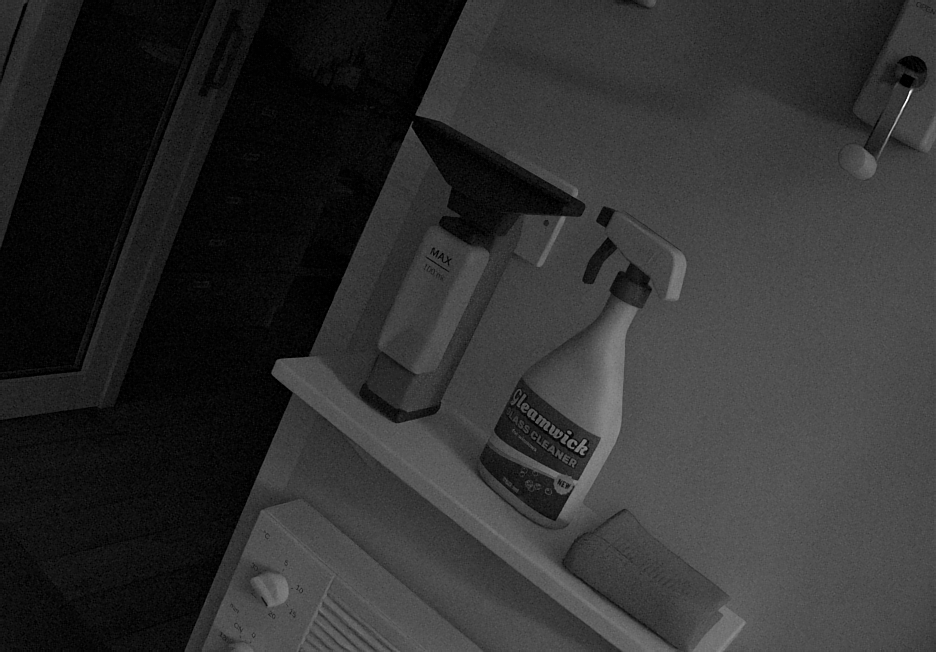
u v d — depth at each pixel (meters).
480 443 1.012
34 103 2.005
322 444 1.159
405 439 0.943
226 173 3.116
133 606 2.040
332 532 1.103
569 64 0.988
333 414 0.942
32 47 1.928
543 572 0.833
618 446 0.972
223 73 2.346
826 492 0.869
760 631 0.901
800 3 0.868
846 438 0.859
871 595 0.847
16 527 2.080
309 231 3.606
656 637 0.807
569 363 0.889
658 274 0.848
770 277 0.892
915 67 0.765
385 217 1.106
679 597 0.801
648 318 0.954
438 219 1.071
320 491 1.163
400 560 1.108
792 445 0.884
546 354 1.010
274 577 1.055
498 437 0.926
